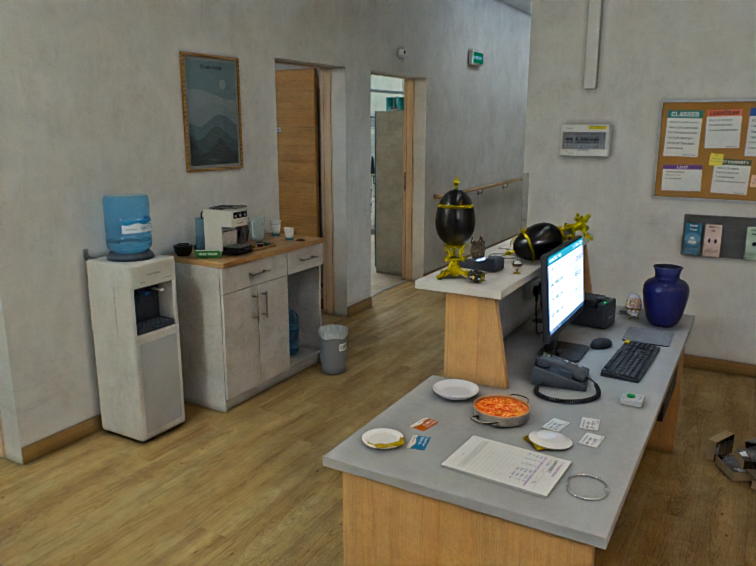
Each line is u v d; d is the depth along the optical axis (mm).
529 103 4898
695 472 3277
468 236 2426
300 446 3536
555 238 2705
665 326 3096
